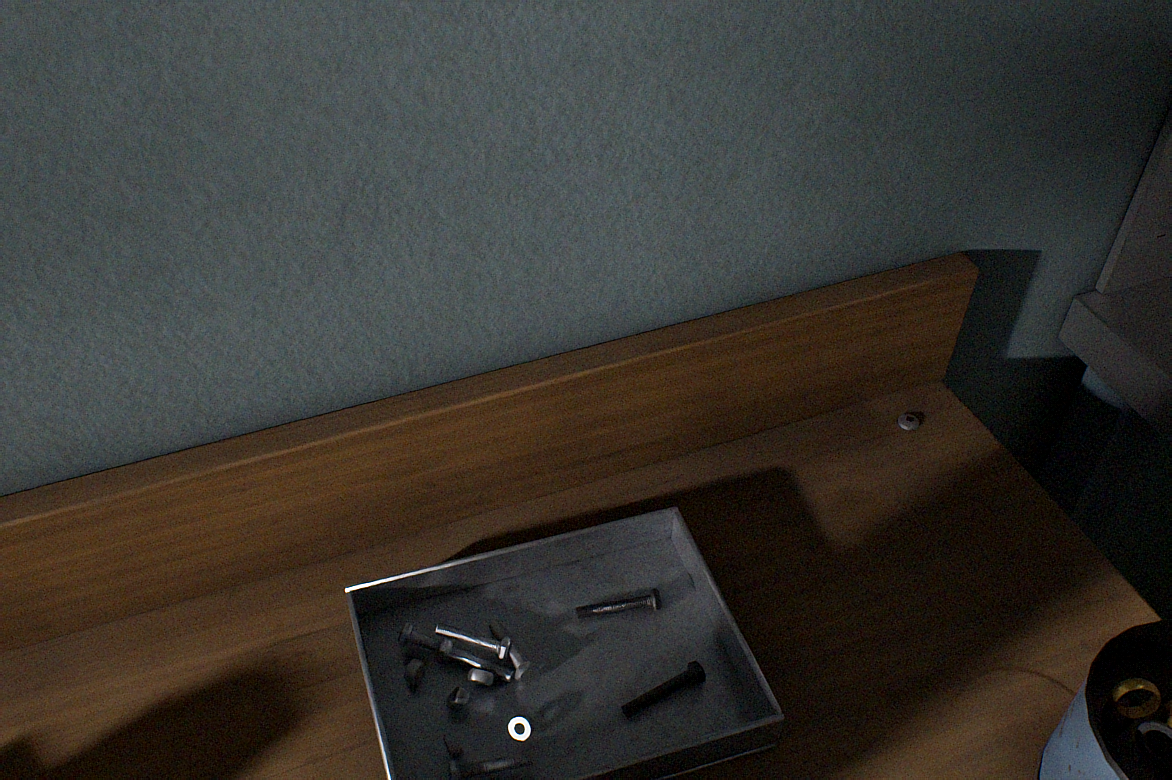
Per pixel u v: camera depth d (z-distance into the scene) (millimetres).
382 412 517
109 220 417
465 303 509
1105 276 682
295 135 424
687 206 523
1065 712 505
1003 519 585
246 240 445
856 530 577
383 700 496
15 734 484
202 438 501
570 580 546
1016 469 611
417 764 475
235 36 391
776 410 617
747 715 496
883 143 545
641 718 493
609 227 513
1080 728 438
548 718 492
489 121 453
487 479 562
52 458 477
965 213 602
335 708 497
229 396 492
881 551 568
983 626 537
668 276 548
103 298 437
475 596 537
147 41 381
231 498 504
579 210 500
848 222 572
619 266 531
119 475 485
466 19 420
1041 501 595
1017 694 511
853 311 587
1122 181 637
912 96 532
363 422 512
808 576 556
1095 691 464
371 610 528
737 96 493
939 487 600
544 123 463
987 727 499
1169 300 687
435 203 468
